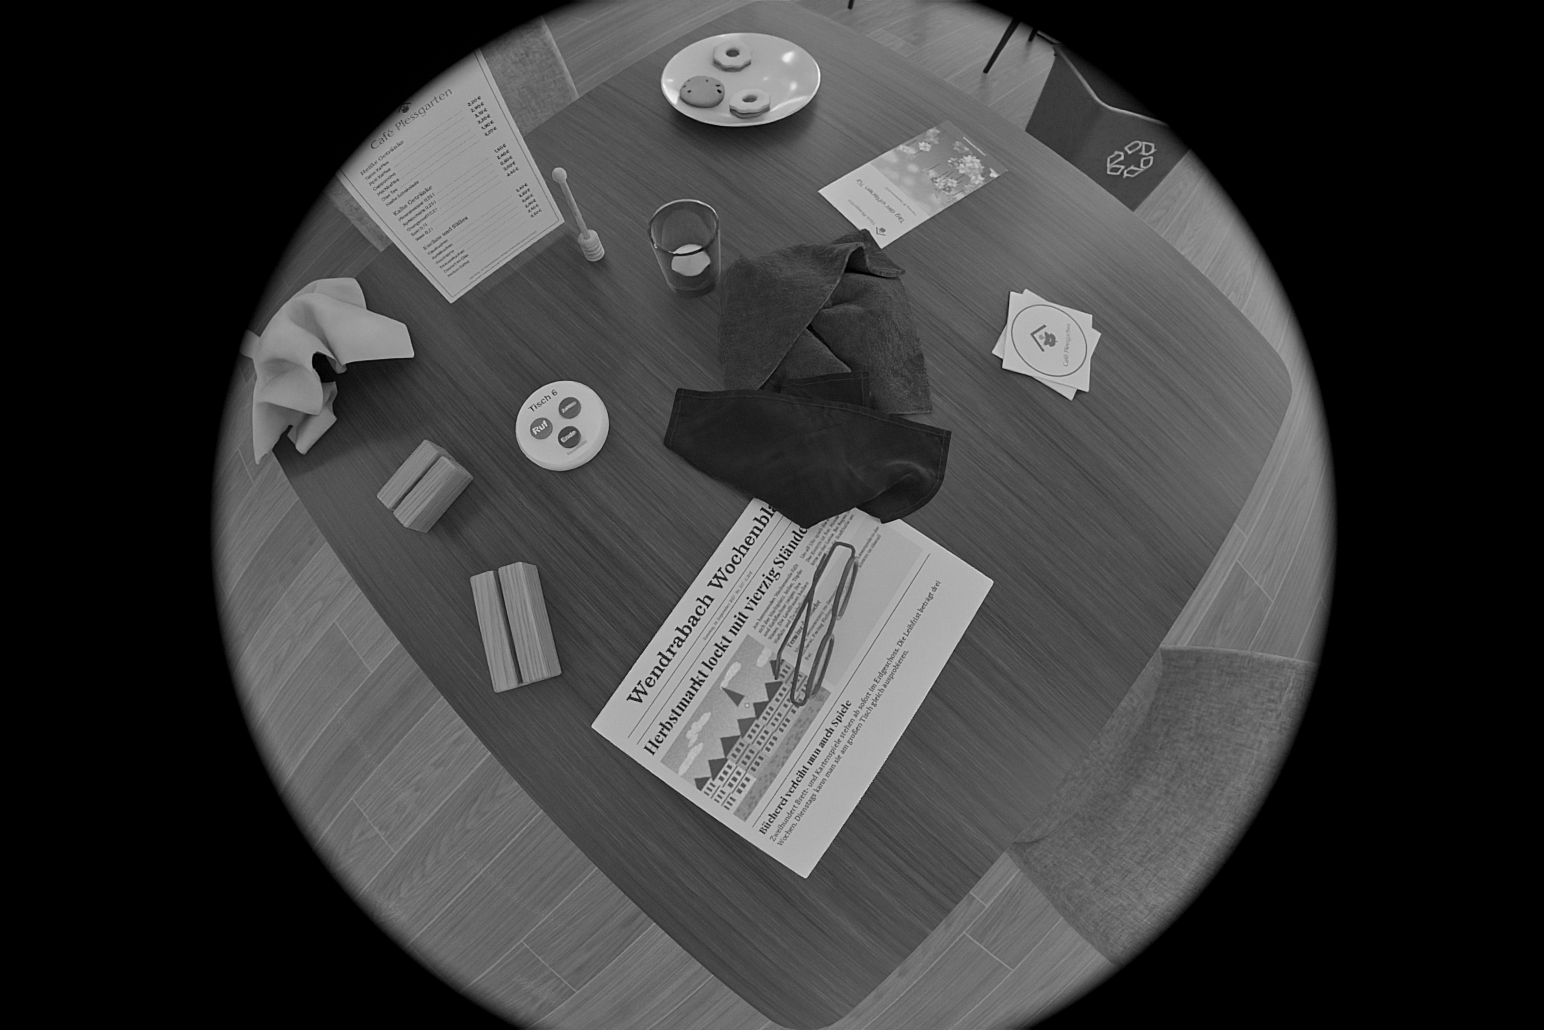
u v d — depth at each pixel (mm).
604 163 514
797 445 426
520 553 431
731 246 492
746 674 408
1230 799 482
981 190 512
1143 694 683
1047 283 489
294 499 1203
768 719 402
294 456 447
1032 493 446
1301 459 1256
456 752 1091
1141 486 449
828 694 406
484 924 1014
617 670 413
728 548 428
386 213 352
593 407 439
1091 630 423
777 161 515
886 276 464
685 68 531
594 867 1049
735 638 413
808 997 363
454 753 1091
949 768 401
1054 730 406
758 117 513
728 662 410
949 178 513
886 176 512
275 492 1206
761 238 494
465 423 454
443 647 415
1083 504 444
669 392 461
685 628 415
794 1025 357
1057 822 650
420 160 338
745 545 428
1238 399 469
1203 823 491
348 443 450
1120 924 460
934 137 525
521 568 398
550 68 685
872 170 513
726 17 571
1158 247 504
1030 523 441
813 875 384
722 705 403
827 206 503
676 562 431
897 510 436
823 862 386
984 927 1028
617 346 469
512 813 1068
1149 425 461
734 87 531
